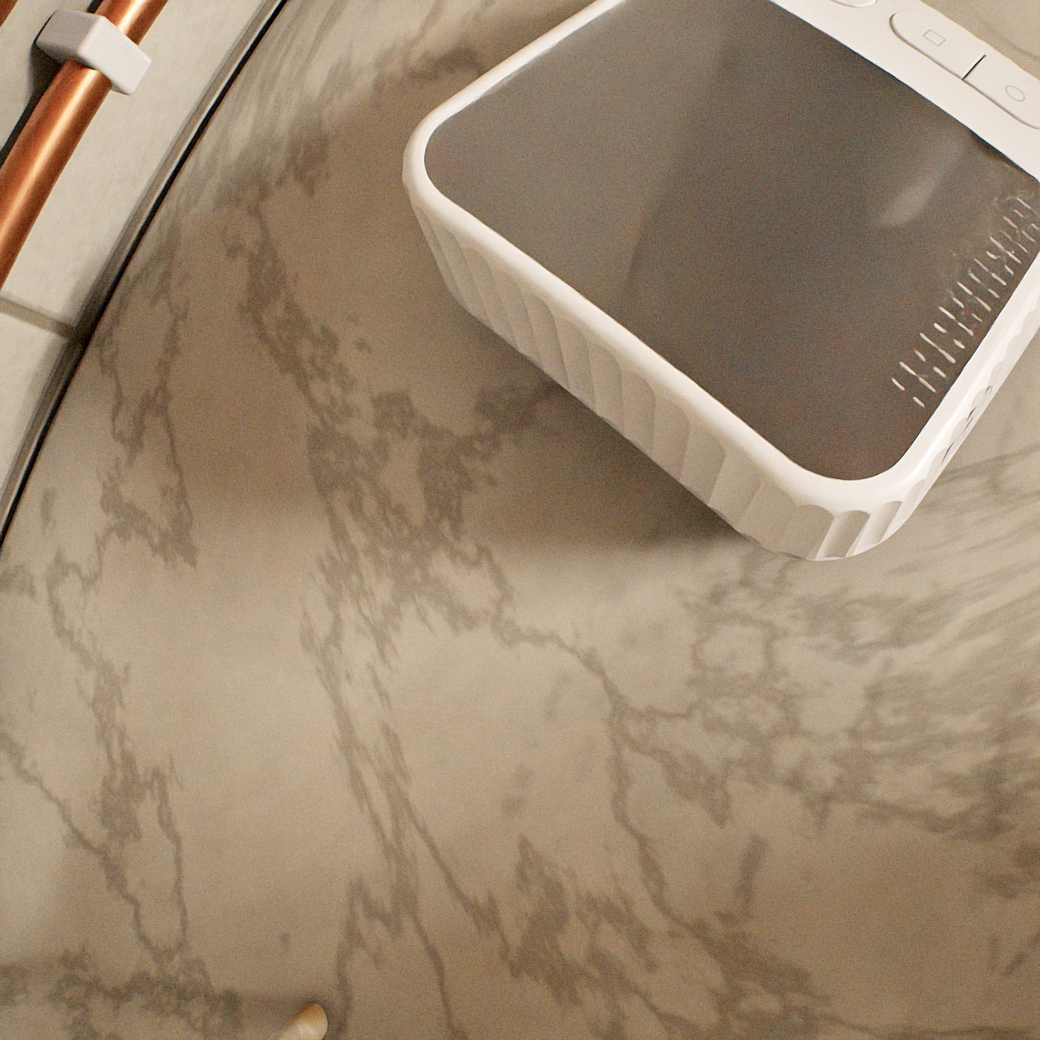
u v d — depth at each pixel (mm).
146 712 226
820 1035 177
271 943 211
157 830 222
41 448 245
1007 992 167
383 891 206
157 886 221
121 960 222
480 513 209
